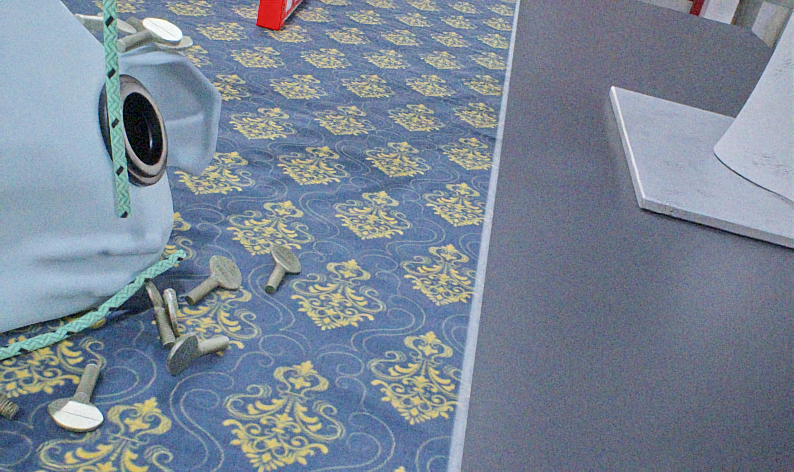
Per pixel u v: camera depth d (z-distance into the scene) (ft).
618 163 2.293
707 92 3.289
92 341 1.137
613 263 1.726
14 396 1.015
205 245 1.423
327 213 1.630
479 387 1.246
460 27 3.317
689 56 3.853
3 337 1.104
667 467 1.178
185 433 1.024
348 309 1.347
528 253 1.679
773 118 2.266
